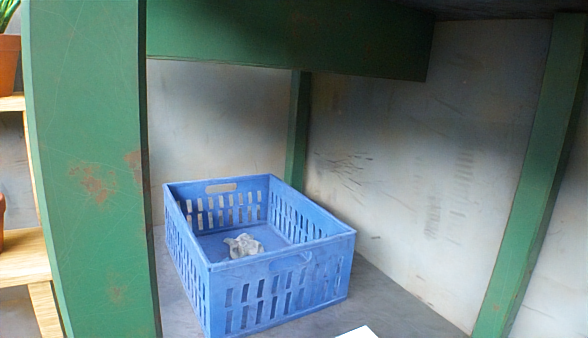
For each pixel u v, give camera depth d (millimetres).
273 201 975
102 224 150
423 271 757
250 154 1176
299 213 851
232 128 1113
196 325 602
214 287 523
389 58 562
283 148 1245
